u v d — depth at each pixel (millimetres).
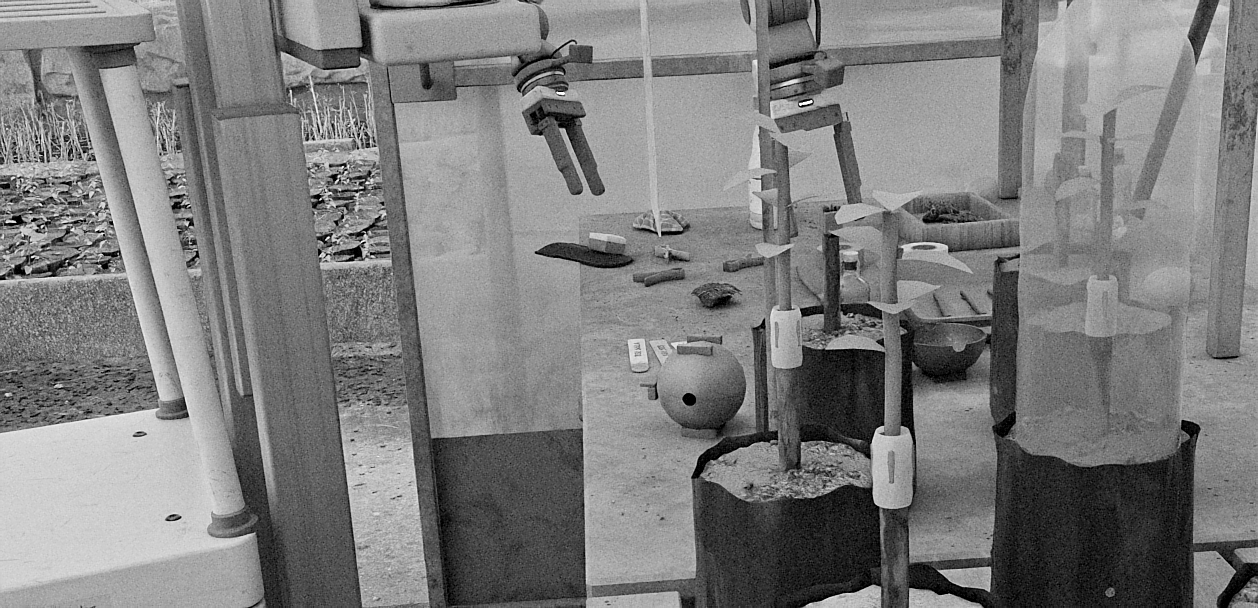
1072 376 1188
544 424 2762
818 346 1196
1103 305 949
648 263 2096
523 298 2691
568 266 2680
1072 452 959
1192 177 2265
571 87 2587
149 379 4436
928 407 1496
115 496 1814
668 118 2615
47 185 6220
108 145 1955
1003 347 1380
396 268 2630
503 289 2683
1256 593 764
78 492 1832
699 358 1417
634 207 2657
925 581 796
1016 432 1002
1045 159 2773
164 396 2066
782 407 936
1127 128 2527
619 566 1185
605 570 1179
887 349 702
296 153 1669
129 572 1635
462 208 2635
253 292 1690
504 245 2660
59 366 4566
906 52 2583
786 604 785
